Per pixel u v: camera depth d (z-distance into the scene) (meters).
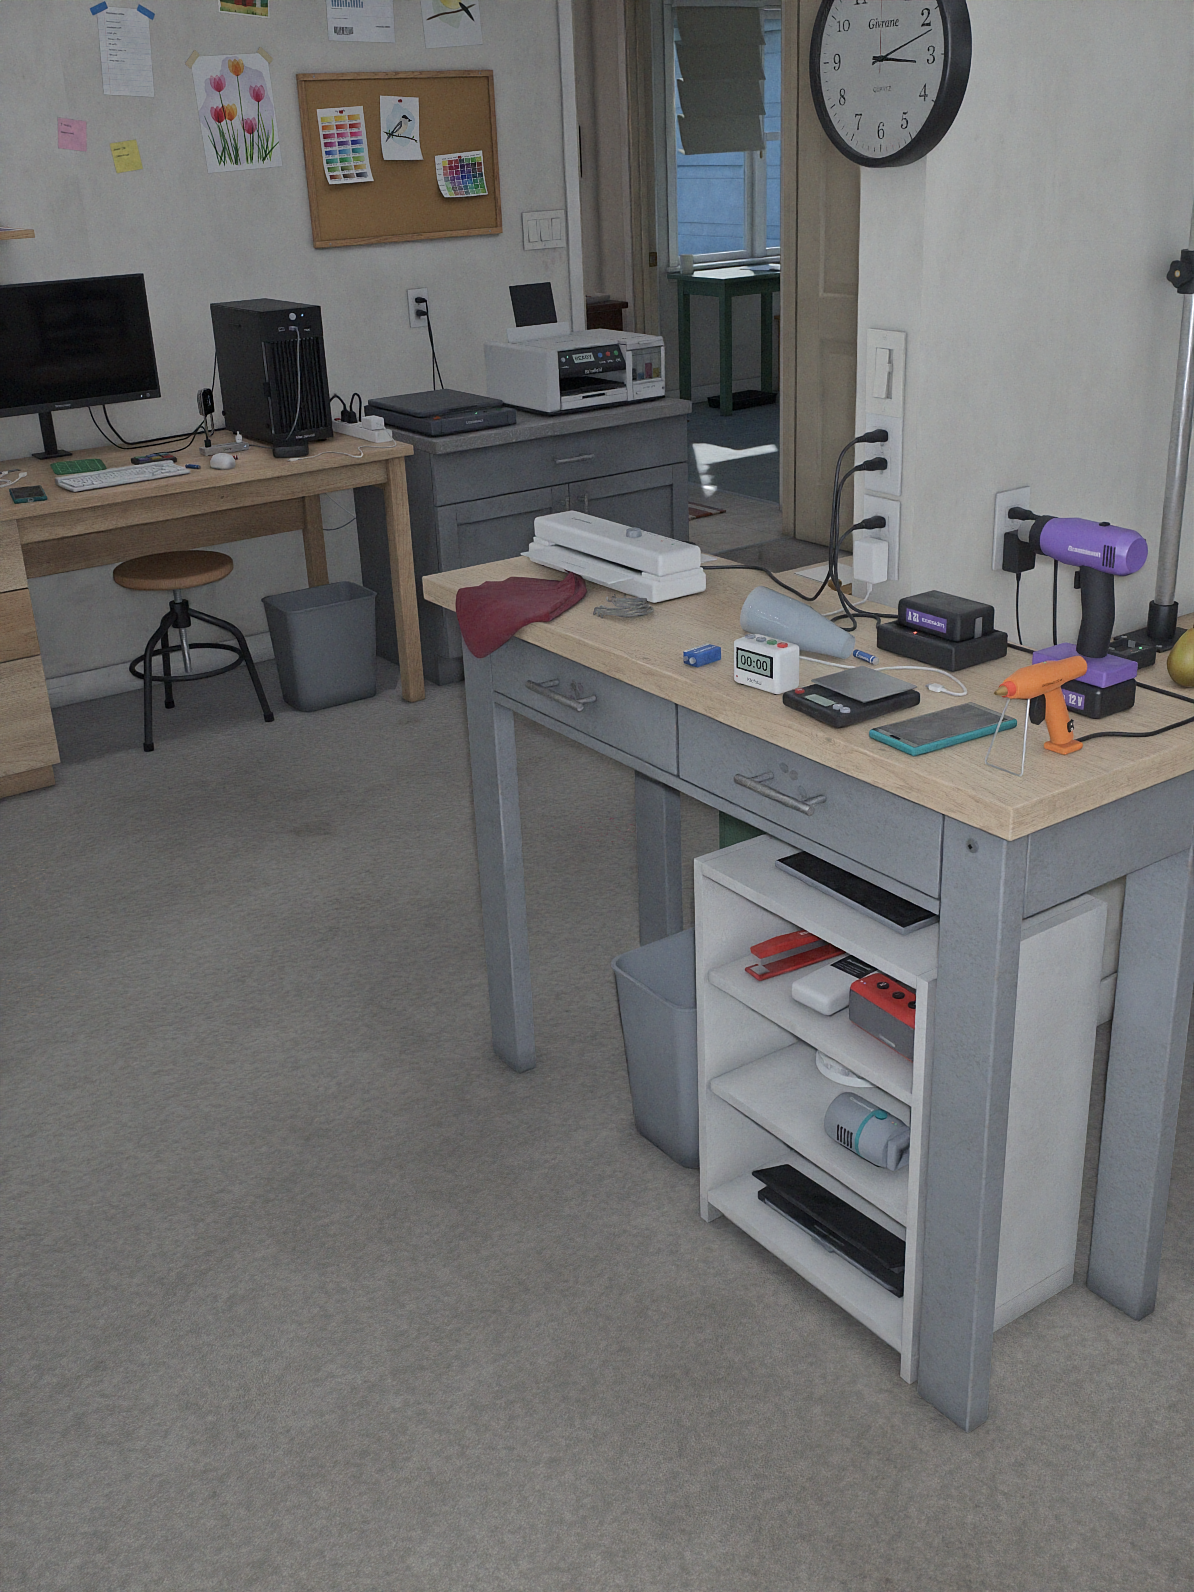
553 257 5.259
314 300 4.831
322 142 4.687
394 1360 2.164
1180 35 2.254
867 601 2.313
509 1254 2.358
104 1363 2.181
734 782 2.058
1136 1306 2.170
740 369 9.504
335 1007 3.046
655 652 2.130
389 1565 1.855
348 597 4.748
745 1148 2.407
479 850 2.710
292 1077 2.825
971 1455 1.973
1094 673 1.818
